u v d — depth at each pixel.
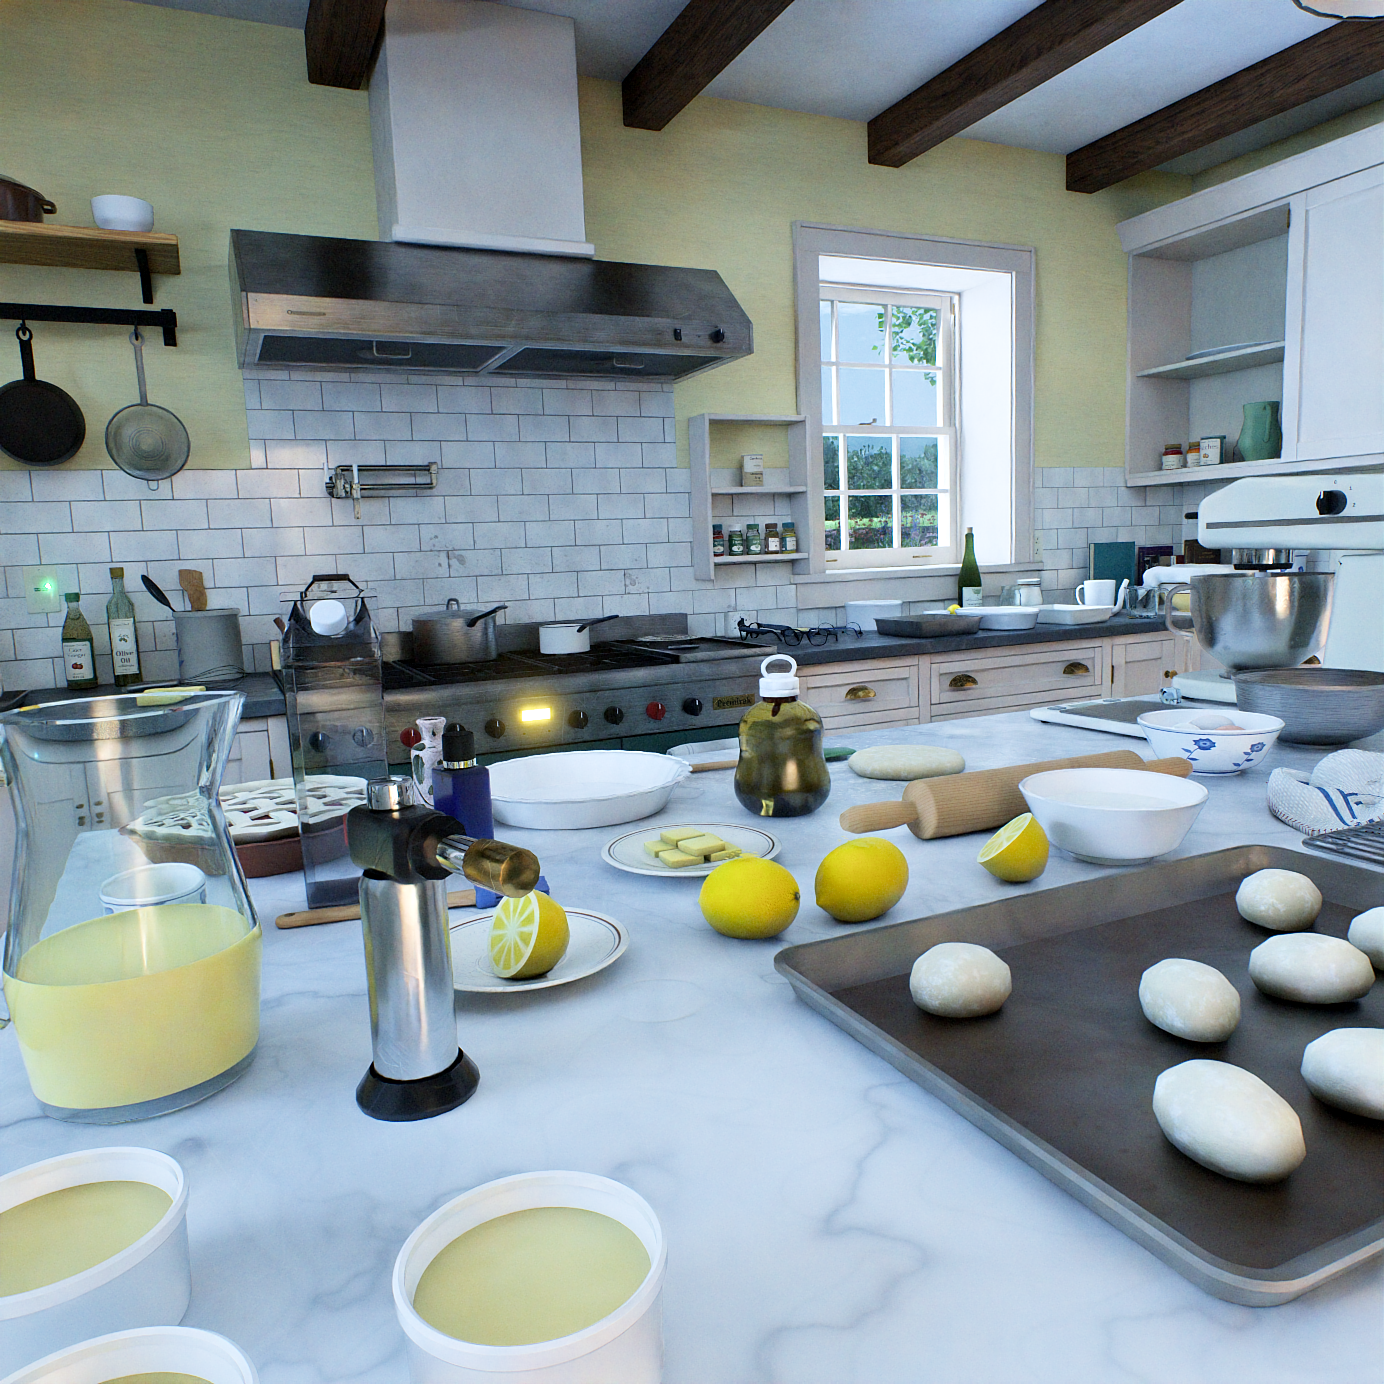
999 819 0.967
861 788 1.170
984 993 0.582
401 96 2.475
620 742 2.554
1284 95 2.978
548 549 3.054
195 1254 0.418
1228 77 3.116
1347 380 3.170
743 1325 0.368
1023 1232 0.411
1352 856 0.805
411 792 0.520
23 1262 0.367
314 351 2.505
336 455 2.778
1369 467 3.465
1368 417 3.123
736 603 3.338
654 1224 0.355
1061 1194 0.434
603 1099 0.524
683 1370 0.348
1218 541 1.647
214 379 2.636
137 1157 0.412
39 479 2.499
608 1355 0.313
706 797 1.157
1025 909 0.720
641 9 2.604
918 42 2.833
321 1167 0.475
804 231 3.282
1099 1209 0.409
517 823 1.053
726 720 2.623
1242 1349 0.348
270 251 2.330
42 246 2.312
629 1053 0.571
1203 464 3.795
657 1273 0.330
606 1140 0.487
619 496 3.130
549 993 0.654
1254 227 3.566
